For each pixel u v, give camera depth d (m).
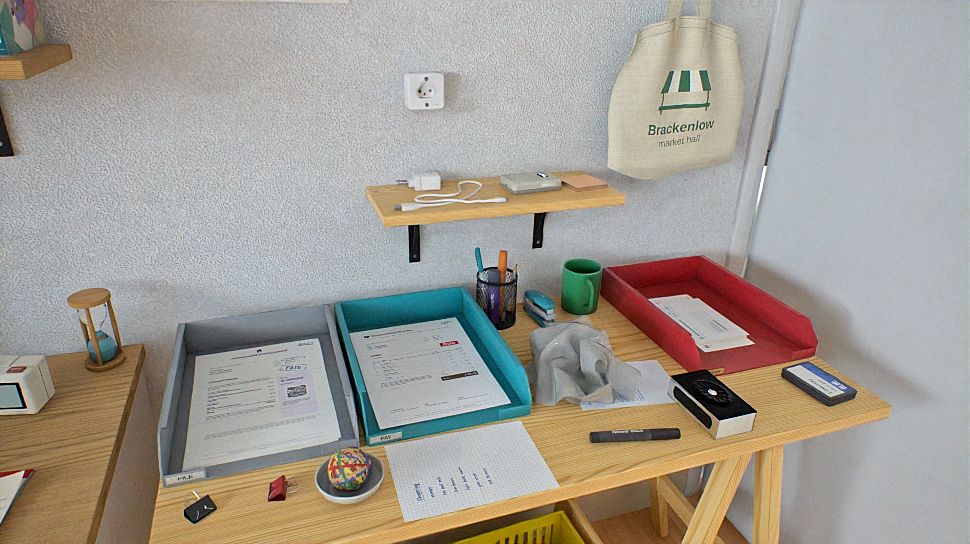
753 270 1.518
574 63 1.194
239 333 1.131
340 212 1.158
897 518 1.223
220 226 1.097
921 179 1.101
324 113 1.080
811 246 1.345
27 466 0.824
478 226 1.262
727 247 1.504
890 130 1.145
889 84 1.137
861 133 1.202
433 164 1.181
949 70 1.036
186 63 0.983
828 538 1.393
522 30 1.137
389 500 0.809
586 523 1.420
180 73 0.986
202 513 0.776
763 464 1.081
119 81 0.963
